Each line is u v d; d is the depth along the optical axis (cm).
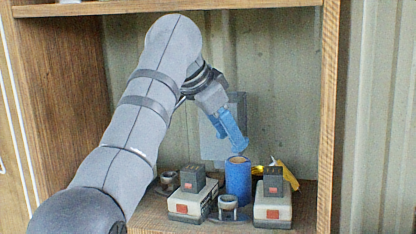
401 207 95.5
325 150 63.8
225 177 86.0
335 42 58.4
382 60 86.7
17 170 120.4
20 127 114.9
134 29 101.1
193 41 61.4
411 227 96.3
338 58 88.8
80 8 68.3
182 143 107.1
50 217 38.1
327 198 66.2
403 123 89.0
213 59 94.4
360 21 82.7
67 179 89.9
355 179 93.7
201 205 78.9
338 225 98.6
